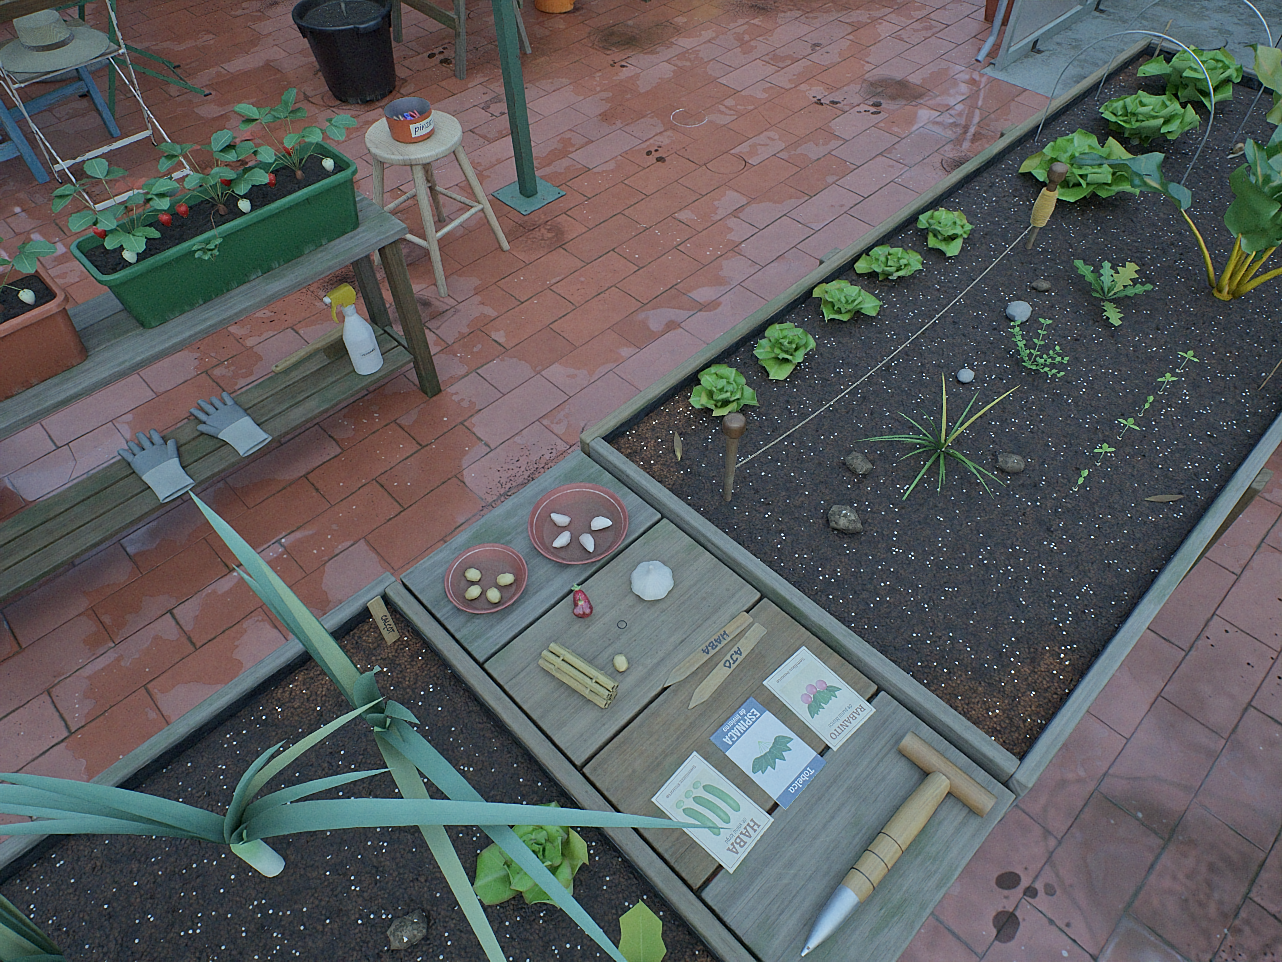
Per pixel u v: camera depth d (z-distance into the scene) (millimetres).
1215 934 1538
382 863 919
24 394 1694
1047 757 946
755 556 1167
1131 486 1233
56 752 1797
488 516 1201
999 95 3556
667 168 3236
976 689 1036
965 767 960
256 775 771
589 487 1206
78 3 3213
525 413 2414
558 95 3625
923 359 1415
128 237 1647
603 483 1236
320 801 779
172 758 995
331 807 774
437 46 3953
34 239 3009
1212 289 1522
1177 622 1947
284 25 4132
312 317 2704
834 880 886
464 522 2170
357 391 2266
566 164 3267
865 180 3158
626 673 1042
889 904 870
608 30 4030
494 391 2474
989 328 1463
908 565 1154
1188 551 1119
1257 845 1635
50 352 1687
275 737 1013
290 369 2315
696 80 3690
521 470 2277
